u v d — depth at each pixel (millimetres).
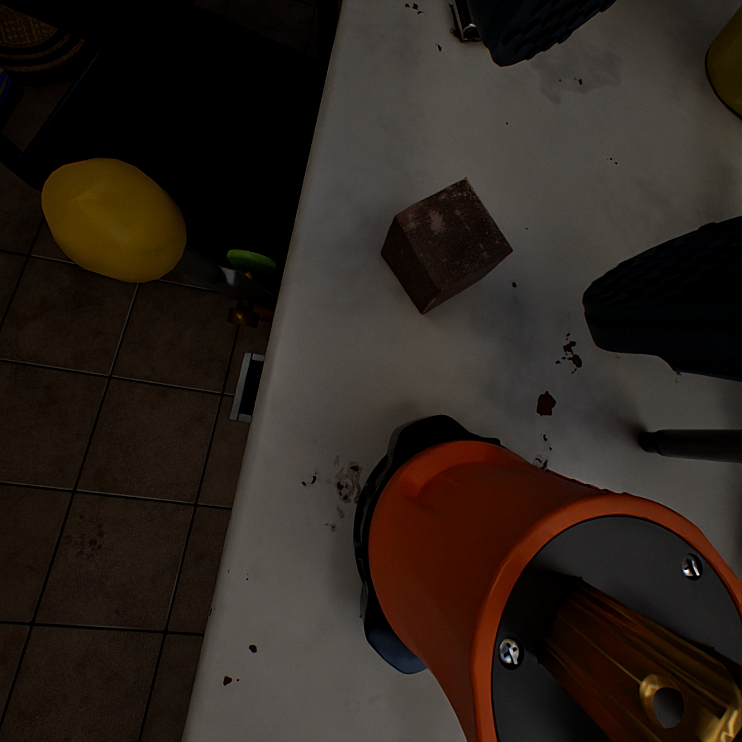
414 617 66
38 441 816
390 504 88
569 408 130
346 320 122
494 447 96
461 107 149
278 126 867
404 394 120
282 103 881
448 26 157
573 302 139
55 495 801
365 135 138
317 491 109
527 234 142
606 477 127
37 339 858
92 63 808
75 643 755
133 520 818
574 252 144
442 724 102
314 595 103
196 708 94
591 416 131
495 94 154
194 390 899
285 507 107
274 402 112
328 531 107
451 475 85
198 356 914
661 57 178
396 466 102
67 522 795
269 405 112
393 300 126
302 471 110
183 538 828
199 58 865
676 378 141
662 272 60
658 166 162
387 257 125
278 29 1160
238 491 107
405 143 140
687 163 166
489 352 129
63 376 852
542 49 62
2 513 778
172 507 837
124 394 867
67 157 762
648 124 166
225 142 834
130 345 891
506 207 143
